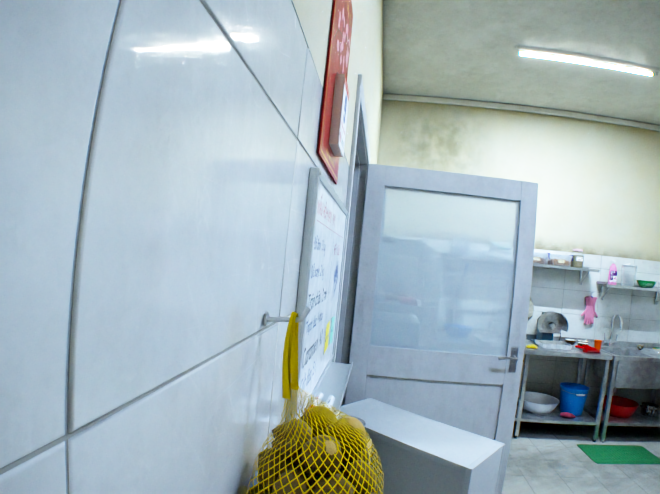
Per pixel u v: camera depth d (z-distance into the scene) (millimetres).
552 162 4183
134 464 223
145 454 236
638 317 3978
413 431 1786
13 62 122
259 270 452
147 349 234
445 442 1682
